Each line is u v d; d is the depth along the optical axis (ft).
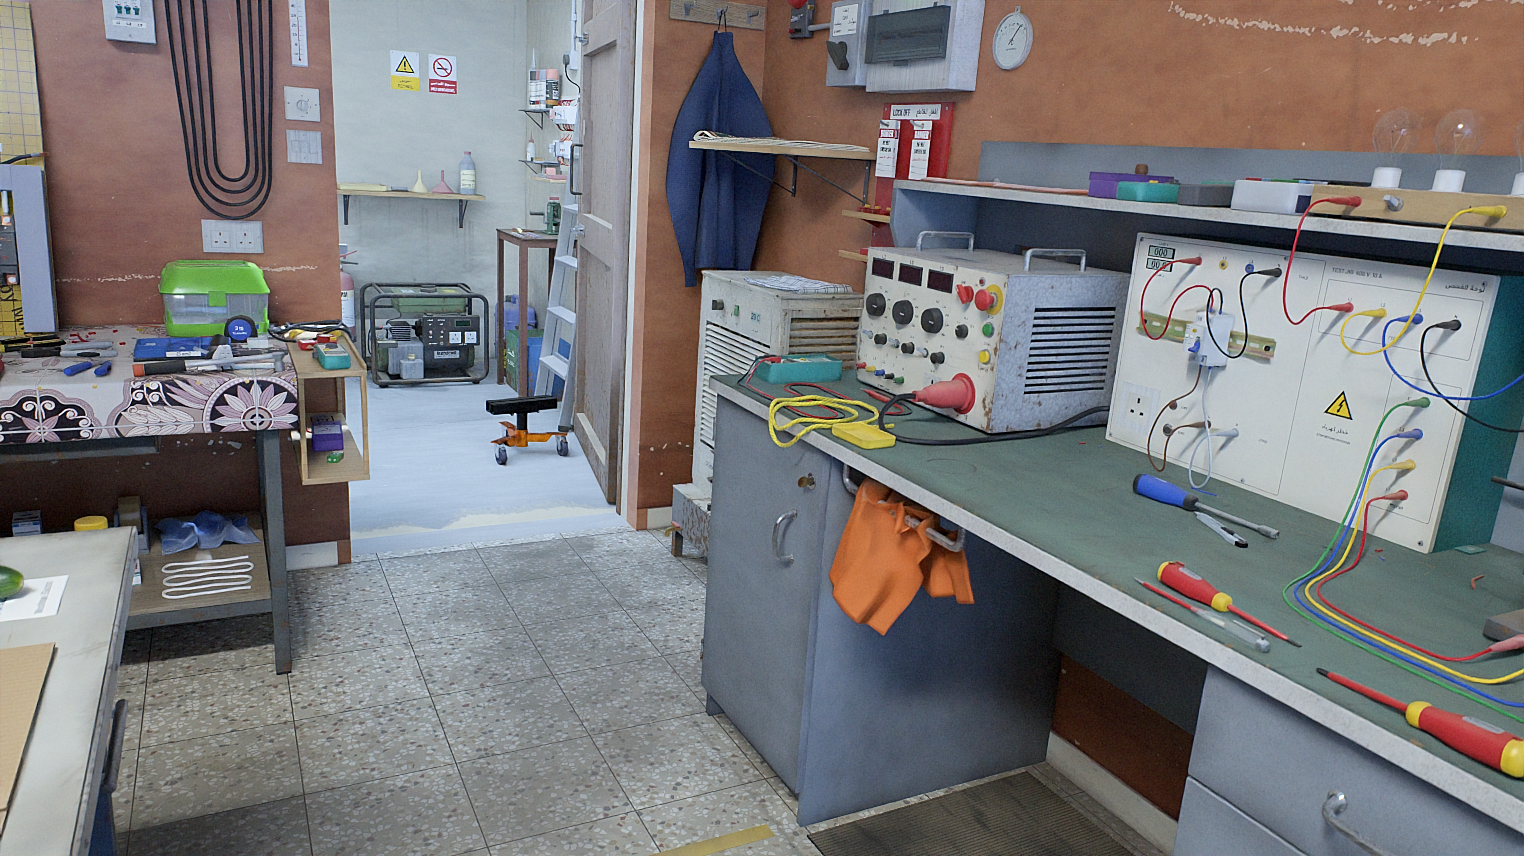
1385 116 5.353
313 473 8.214
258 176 9.336
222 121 9.103
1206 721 3.856
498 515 12.190
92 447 7.378
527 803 6.970
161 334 8.840
